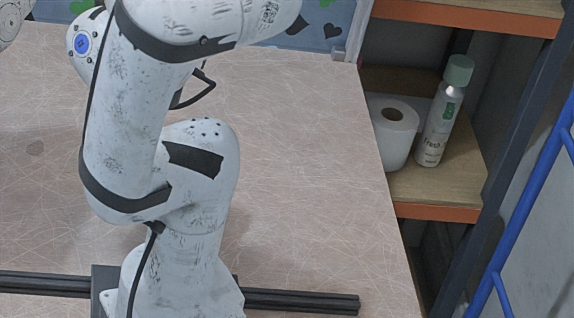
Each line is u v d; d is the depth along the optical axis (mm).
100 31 1159
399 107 2207
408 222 2839
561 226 2153
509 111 2430
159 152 1092
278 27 1002
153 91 959
